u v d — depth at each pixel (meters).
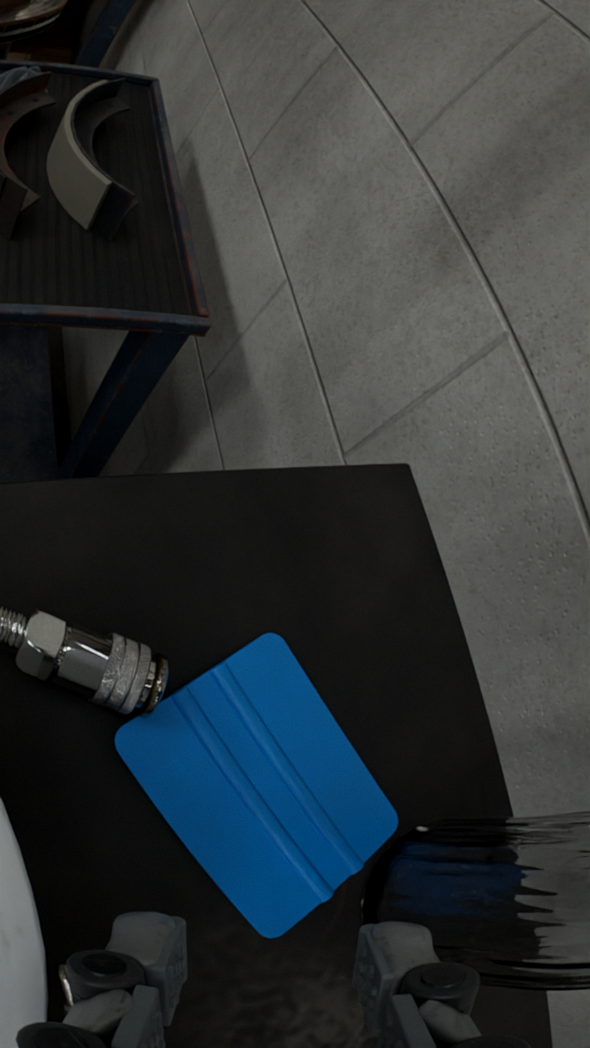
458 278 0.433
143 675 0.188
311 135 0.569
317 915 0.204
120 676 0.184
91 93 0.523
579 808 0.350
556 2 0.295
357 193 0.518
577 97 0.314
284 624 0.250
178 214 0.575
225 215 0.722
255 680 0.228
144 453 0.946
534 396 0.387
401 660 0.274
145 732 0.199
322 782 0.225
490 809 0.267
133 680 0.186
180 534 0.242
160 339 0.542
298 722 0.230
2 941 0.071
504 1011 0.217
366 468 0.308
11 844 0.081
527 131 0.358
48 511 0.217
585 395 0.354
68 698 0.195
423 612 0.291
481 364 0.423
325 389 0.573
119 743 0.193
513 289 0.392
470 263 0.422
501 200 0.390
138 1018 0.059
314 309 0.581
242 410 0.697
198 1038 0.155
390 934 0.090
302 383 0.602
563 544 0.373
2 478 0.916
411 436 0.485
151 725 0.201
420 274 0.465
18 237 0.479
